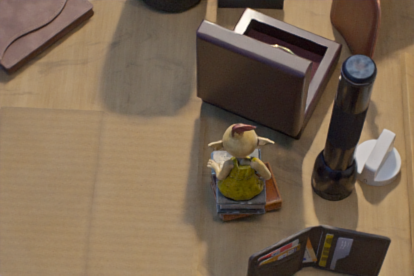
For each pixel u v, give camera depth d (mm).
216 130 1004
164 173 970
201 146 990
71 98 1018
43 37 1039
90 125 994
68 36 1056
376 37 971
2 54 1024
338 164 925
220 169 909
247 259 936
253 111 965
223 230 950
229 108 980
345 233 868
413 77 1014
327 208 964
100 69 1037
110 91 1024
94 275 916
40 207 948
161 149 983
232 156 921
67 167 970
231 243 943
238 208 939
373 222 958
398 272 933
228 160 890
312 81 1000
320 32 1068
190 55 1048
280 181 977
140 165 973
